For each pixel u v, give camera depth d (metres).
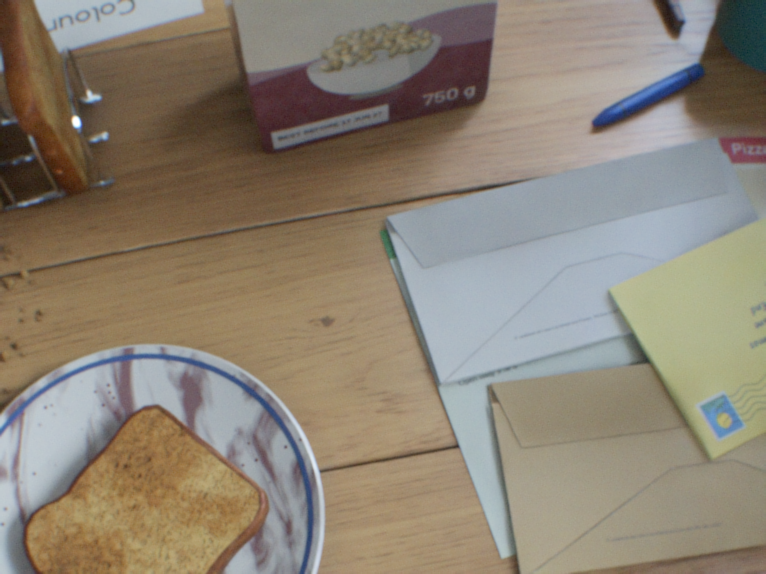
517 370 0.594
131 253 0.620
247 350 0.600
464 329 0.598
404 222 0.618
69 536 0.544
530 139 0.643
